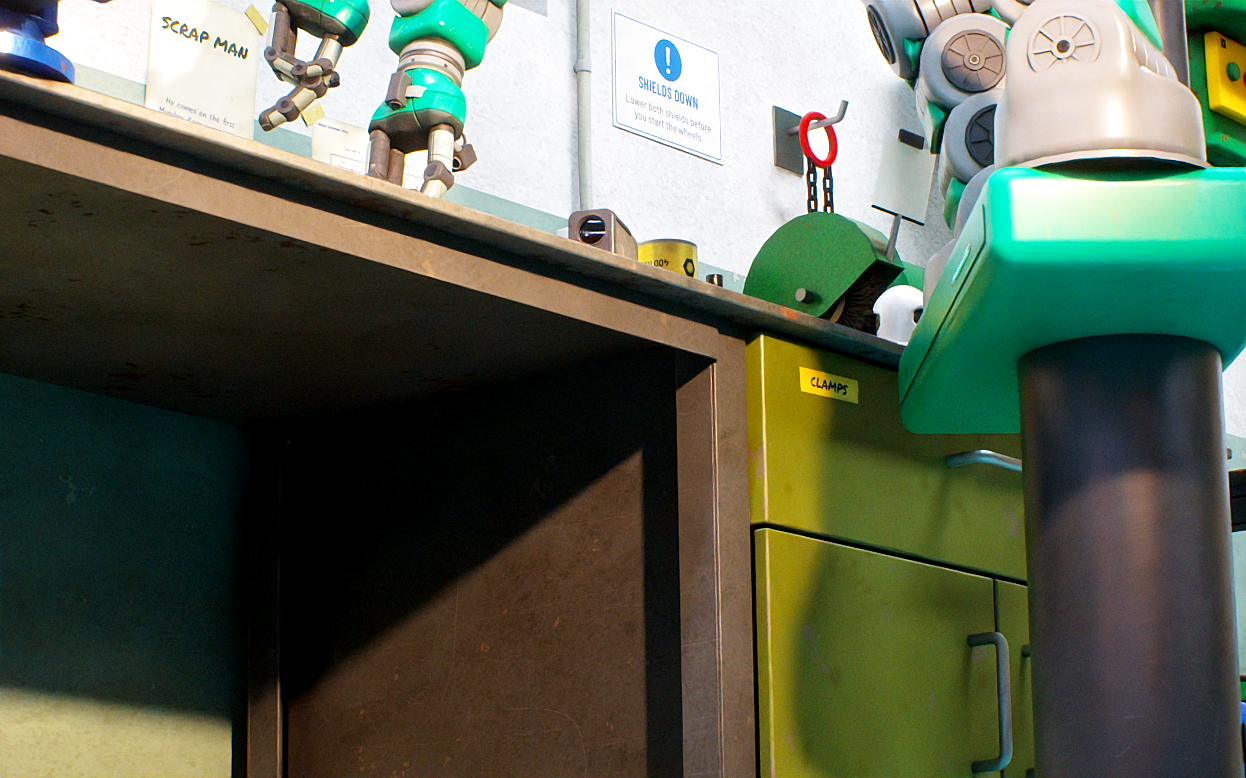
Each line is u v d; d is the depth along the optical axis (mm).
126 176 2185
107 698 2920
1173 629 2391
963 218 2706
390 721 2935
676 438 2760
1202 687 2389
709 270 3765
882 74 4136
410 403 2991
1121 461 2423
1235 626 2448
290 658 3042
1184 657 2388
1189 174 2273
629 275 2566
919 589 2845
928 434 2900
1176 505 2417
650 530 2761
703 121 3805
